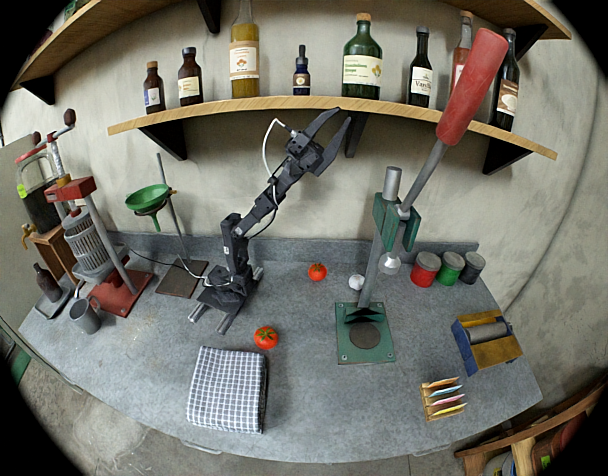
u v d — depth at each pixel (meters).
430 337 0.501
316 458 0.278
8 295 0.331
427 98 0.351
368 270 0.477
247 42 0.314
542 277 0.745
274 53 0.424
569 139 0.429
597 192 0.403
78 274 0.424
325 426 0.335
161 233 0.721
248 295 0.596
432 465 0.629
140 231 0.728
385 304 0.604
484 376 0.378
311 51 0.421
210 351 0.398
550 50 0.275
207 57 0.419
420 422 0.322
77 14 0.141
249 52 0.327
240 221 0.409
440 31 0.355
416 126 0.511
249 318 0.558
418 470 0.624
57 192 0.340
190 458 0.653
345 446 0.298
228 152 0.568
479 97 0.131
